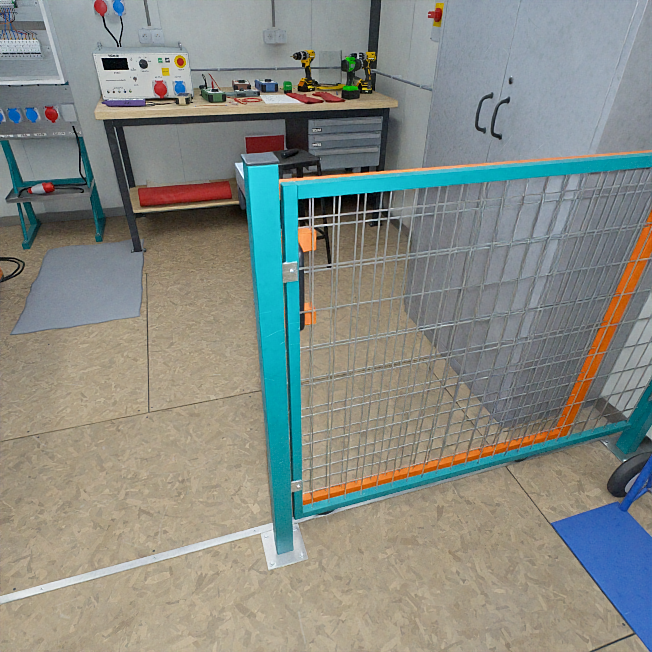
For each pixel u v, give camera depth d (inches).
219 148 137.37
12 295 101.50
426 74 107.69
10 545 55.47
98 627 48.44
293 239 33.06
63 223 134.01
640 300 64.28
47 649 46.73
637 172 51.21
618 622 49.72
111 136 103.22
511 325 65.49
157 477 63.69
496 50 59.42
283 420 42.36
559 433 60.55
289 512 50.67
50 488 61.98
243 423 72.08
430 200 80.91
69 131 119.27
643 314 65.28
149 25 115.58
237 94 114.45
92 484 62.60
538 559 55.22
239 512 59.57
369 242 127.12
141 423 71.71
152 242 124.68
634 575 53.58
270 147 135.74
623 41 43.29
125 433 70.01
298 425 44.06
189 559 54.47
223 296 102.72
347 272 112.83
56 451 67.02
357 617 49.66
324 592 51.70
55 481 62.88
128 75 105.45
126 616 49.34
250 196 29.92
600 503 61.59
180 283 107.05
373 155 123.61
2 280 105.95
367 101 114.06
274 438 43.34
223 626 48.72
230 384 79.32
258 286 33.78
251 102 110.17
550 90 52.27
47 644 47.09
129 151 130.65
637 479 57.05
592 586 52.76
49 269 110.87
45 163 126.13
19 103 112.96
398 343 89.70
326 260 117.84
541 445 61.05
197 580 52.52
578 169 37.20
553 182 54.03
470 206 70.12
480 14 61.17
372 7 127.42
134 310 97.13
